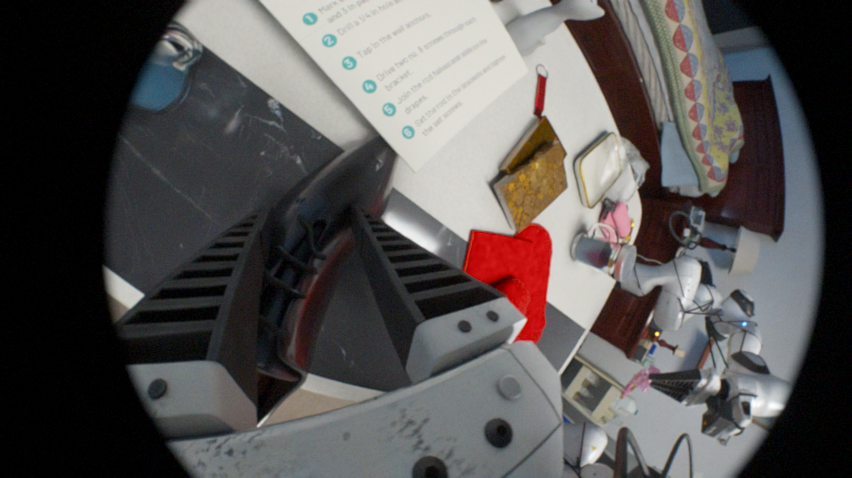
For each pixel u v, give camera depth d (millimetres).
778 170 846
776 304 735
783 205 768
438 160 203
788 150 839
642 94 1013
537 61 230
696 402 260
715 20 1258
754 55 1151
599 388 1528
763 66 1053
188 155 95
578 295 399
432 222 214
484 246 242
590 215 355
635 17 699
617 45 856
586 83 283
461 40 127
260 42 101
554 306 360
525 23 173
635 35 789
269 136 127
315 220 113
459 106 142
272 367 67
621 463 54
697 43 606
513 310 77
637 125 1245
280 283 85
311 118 141
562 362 451
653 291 1169
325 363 188
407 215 200
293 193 121
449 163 209
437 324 61
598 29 842
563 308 381
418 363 61
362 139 165
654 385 319
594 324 1385
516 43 197
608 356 1625
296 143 140
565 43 245
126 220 69
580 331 452
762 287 864
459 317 66
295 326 84
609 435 1240
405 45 111
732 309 453
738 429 158
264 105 119
